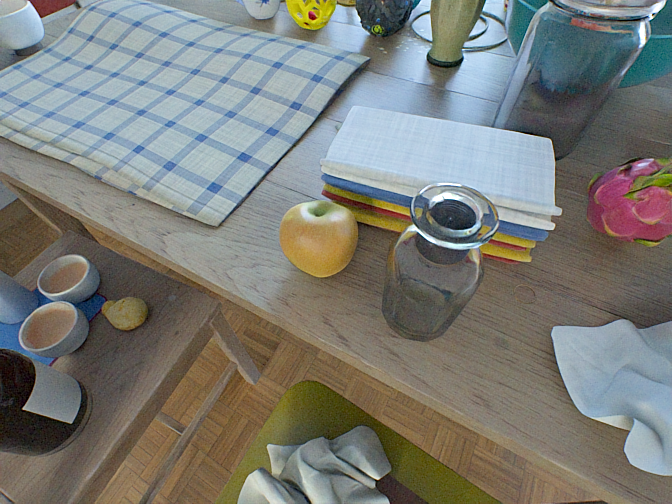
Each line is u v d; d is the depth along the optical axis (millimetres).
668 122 454
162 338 618
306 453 453
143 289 679
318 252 279
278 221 374
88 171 425
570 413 256
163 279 691
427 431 921
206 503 844
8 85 545
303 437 520
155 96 513
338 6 709
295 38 629
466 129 330
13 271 1265
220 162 422
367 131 333
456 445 900
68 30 631
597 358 276
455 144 317
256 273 335
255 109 486
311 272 304
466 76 535
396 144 320
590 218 338
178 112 487
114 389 569
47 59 592
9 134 472
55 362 598
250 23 673
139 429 581
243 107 489
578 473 234
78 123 477
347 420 531
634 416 237
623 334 273
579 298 310
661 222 280
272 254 348
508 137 321
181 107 494
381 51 591
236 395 989
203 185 400
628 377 250
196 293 670
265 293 322
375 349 288
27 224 1398
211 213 376
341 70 514
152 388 568
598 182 320
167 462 728
